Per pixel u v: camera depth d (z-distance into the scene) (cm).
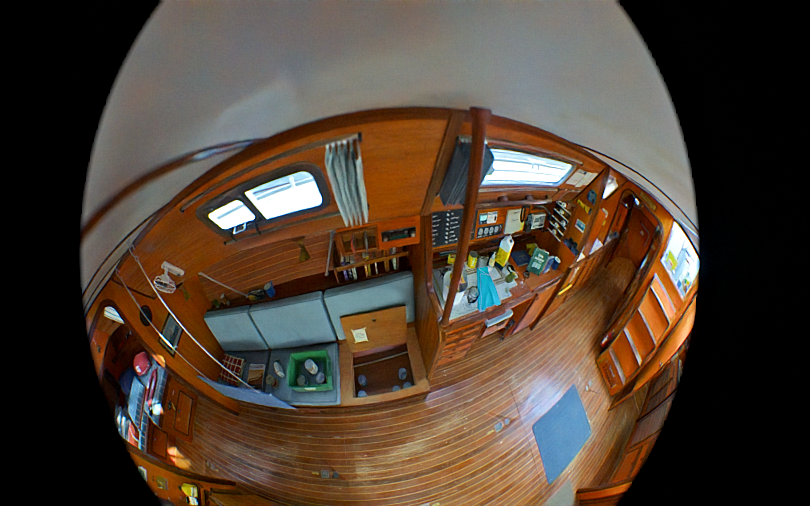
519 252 145.5
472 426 117.5
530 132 45.8
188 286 94.9
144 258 29.5
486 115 33.2
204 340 103.2
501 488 65.9
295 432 117.9
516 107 24.2
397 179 63.7
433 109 39.9
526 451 82.2
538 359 143.9
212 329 113.5
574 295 185.8
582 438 55.2
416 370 136.9
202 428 80.2
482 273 134.3
